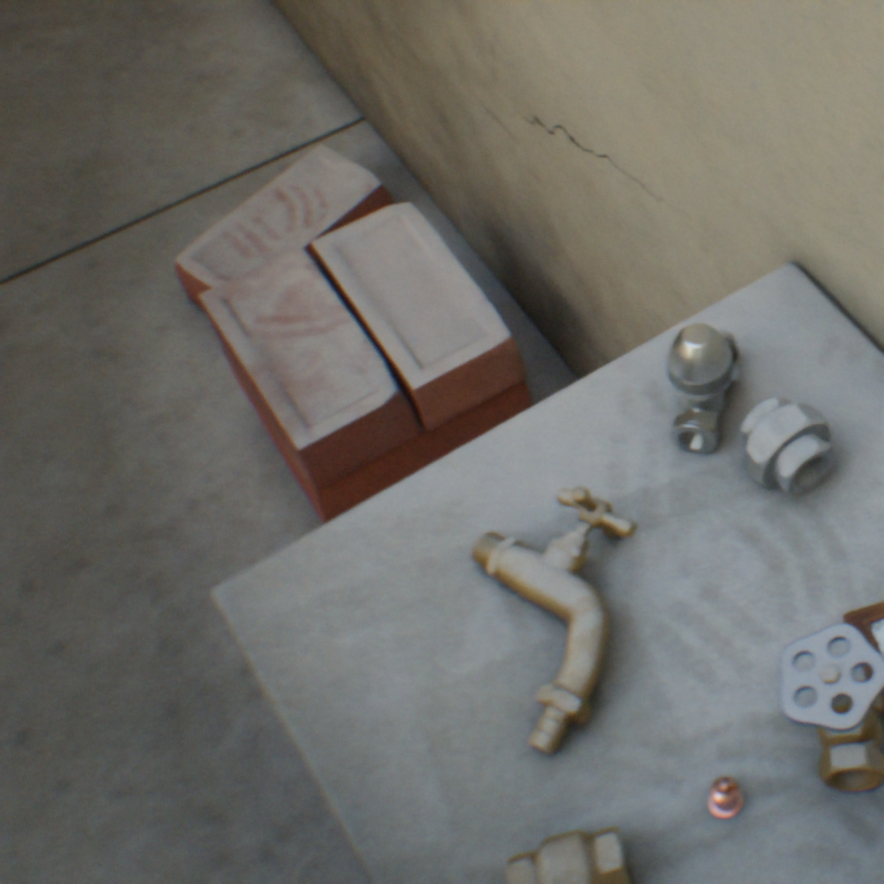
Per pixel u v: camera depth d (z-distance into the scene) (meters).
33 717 1.469
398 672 0.845
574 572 0.860
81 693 1.485
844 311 1.029
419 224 1.594
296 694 0.835
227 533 1.604
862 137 0.888
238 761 1.443
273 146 1.981
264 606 0.870
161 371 1.741
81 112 2.017
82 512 1.618
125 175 1.943
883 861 0.781
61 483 1.641
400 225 1.598
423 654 0.852
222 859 1.384
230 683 1.495
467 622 0.865
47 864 1.378
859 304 1.003
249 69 2.077
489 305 1.524
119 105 2.027
